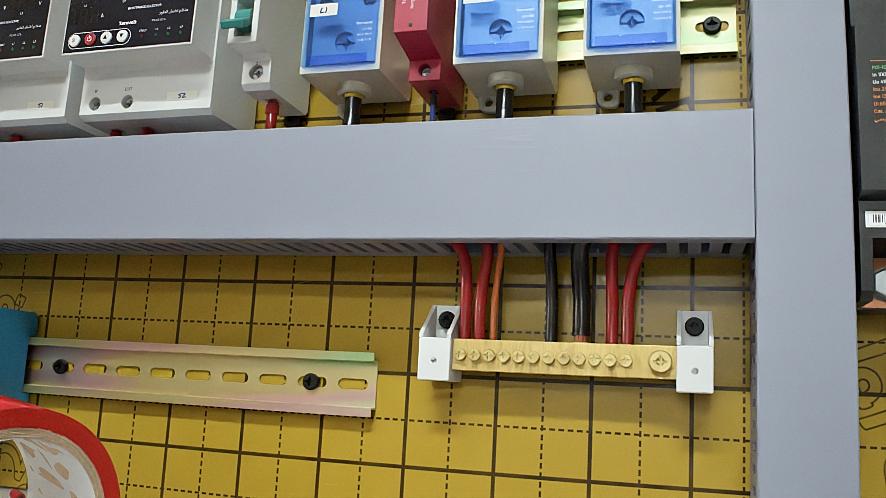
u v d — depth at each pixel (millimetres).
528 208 380
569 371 401
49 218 458
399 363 448
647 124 372
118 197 447
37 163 468
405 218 397
